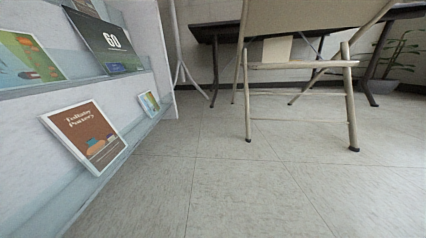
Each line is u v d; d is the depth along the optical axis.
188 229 0.242
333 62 0.385
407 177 0.317
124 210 0.279
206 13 1.124
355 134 0.409
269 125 0.595
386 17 0.578
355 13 0.352
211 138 0.520
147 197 0.304
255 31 0.433
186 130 0.591
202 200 0.291
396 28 0.988
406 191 0.286
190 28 0.649
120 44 0.461
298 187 0.308
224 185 0.323
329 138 0.480
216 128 0.594
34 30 0.252
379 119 0.594
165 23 1.194
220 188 0.316
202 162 0.400
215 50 0.754
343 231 0.227
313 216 0.251
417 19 0.887
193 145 0.483
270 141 0.481
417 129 0.505
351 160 0.376
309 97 0.957
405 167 0.344
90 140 0.251
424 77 0.872
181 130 0.594
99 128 0.276
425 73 0.867
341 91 1.064
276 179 0.331
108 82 0.340
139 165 0.402
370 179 0.317
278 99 0.951
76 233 0.245
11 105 0.174
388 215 0.246
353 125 0.413
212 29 0.679
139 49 0.574
